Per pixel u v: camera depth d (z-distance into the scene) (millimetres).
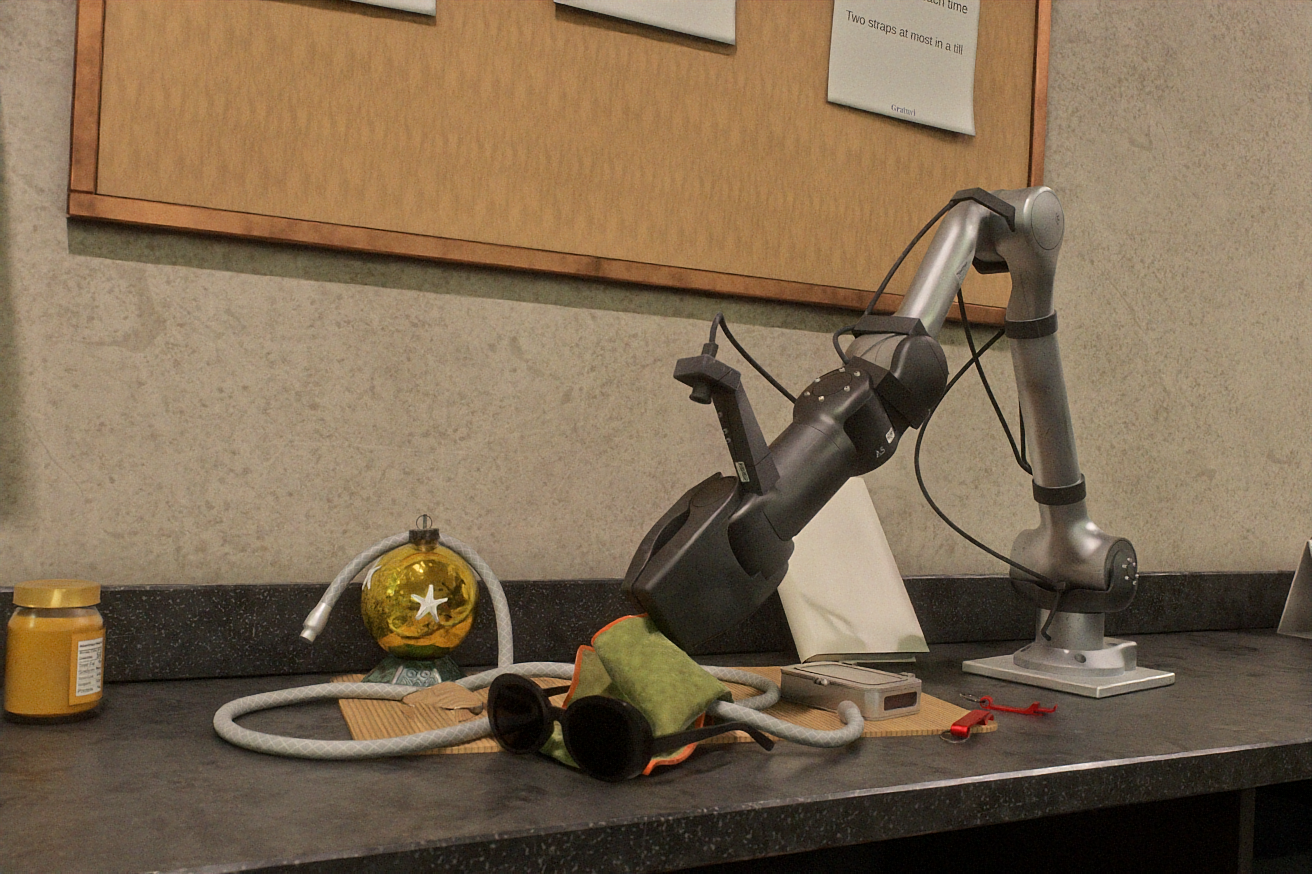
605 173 1243
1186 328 1683
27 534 1013
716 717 915
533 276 1223
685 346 1307
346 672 1111
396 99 1139
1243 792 1025
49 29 1014
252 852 632
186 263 1068
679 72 1282
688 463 1312
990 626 1477
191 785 743
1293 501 1800
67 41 1021
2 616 976
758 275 1333
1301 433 1806
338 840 656
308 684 1051
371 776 781
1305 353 1807
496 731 857
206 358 1077
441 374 1179
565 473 1243
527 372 1222
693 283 1287
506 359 1211
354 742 815
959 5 1458
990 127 1488
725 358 1331
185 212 1048
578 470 1250
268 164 1086
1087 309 1592
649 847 725
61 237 1021
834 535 1320
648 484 1289
